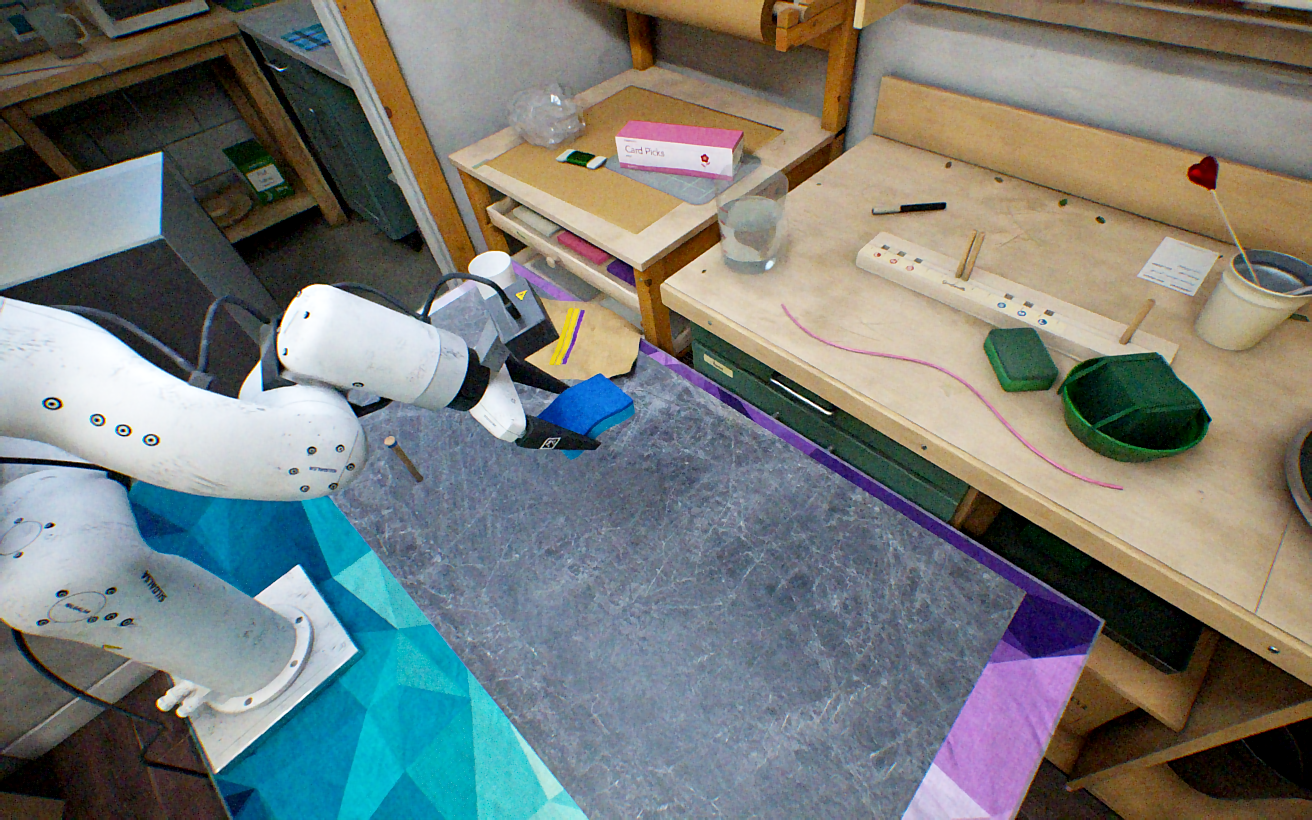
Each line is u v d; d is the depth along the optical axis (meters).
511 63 1.444
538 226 1.455
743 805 0.595
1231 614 0.606
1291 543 0.643
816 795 0.596
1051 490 0.707
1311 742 1.046
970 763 0.604
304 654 0.702
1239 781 1.016
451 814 0.610
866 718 0.637
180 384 0.375
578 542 0.800
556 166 1.316
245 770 0.651
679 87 1.543
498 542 0.809
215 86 2.788
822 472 0.842
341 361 0.455
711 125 1.389
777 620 0.712
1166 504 0.684
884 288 0.967
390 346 0.478
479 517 0.837
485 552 0.801
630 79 1.601
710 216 1.143
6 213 1.528
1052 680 0.648
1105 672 0.934
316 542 0.832
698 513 0.815
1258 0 0.679
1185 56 0.893
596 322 1.086
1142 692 0.913
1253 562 0.633
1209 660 0.935
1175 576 0.630
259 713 0.672
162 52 2.161
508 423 0.557
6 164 2.435
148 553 0.528
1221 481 0.697
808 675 0.669
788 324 0.928
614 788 0.613
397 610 0.758
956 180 1.158
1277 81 0.842
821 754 0.618
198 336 1.589
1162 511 0.679
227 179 2.998
